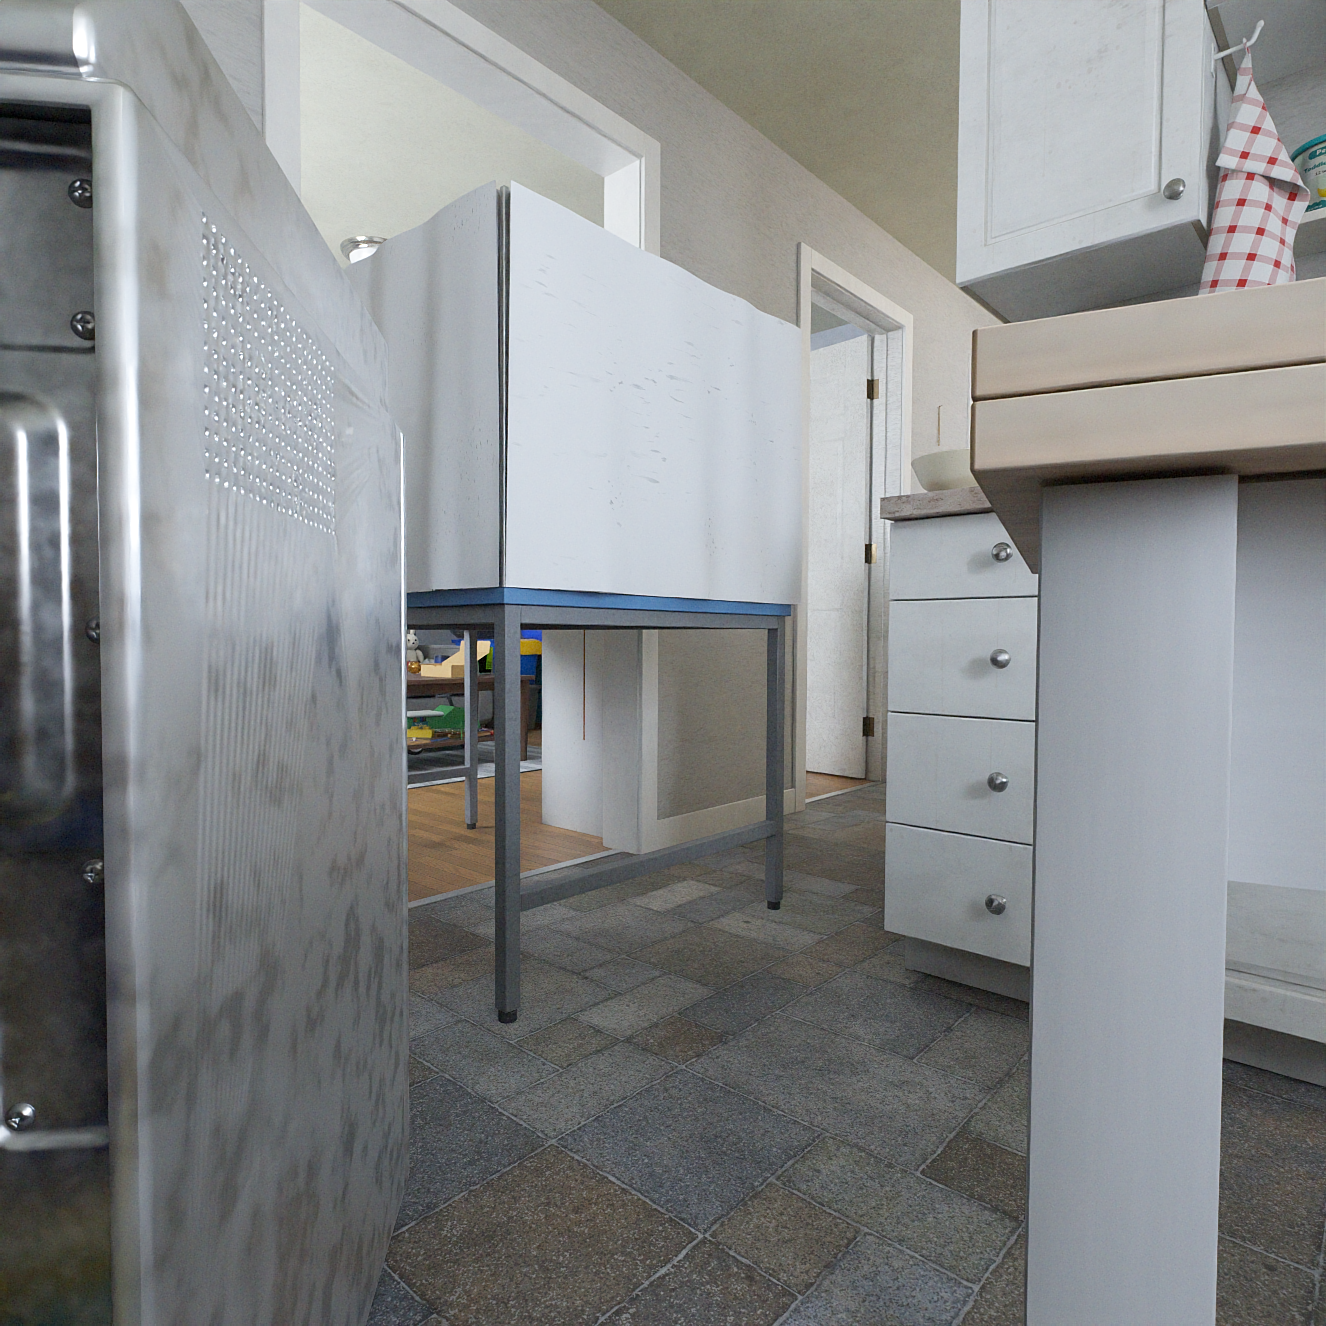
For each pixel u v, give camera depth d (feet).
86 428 1.178
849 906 6.677
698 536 5.563
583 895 6.923
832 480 12.908
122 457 1.117
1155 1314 0.871
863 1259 2.874
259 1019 1.574
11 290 1.175
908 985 5.155
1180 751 0.847
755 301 9.483
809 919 6.361
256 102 5.388
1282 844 0.865
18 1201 1.199
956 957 5.193
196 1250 1.306
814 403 13.138
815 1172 3.341
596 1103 3.828
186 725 1.269
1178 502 0.842
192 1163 1.291
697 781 8.927
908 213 11.240
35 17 1.084
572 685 9.211
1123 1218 0.881
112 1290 1.148
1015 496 1.013
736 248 9.195
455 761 14.247
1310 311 0.738
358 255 12.143
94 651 1.188
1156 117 4.926
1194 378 0.778
